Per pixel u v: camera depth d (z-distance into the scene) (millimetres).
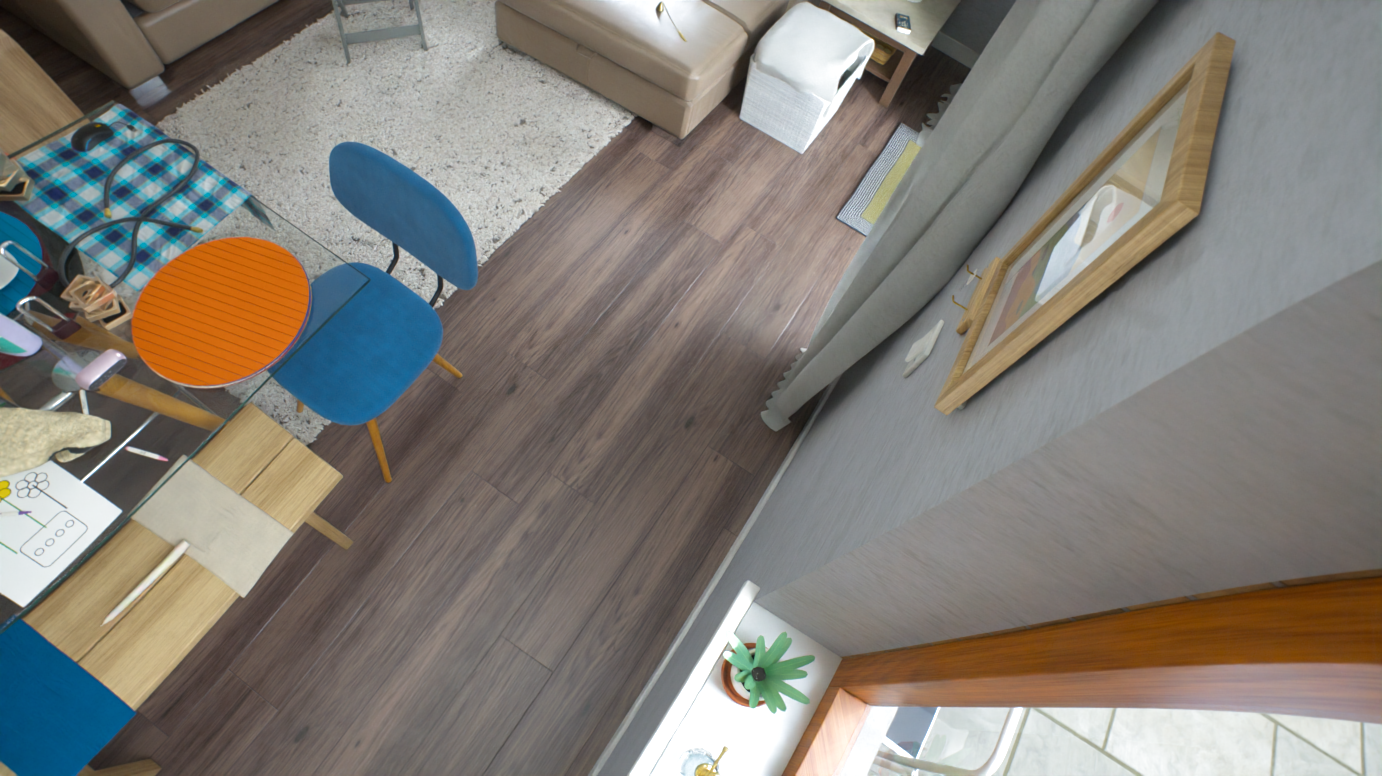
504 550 2016
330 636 1822
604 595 2011
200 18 2525
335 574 1896
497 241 2468
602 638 1957
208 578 1432
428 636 1872
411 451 2094
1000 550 614
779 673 1085
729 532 2160
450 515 2032
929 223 1349
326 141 2524
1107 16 828
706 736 1114
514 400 2226
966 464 607
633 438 2241
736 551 2042
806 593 1026
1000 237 1081
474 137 2642
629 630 1980
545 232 2530
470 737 1778
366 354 1716
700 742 1108
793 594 1066
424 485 2056
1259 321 308
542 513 2085
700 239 2637
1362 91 342
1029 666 658
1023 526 563
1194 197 422
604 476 2170
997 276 814
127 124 1563
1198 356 342
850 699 1122
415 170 2536
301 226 2340
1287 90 416
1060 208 722
